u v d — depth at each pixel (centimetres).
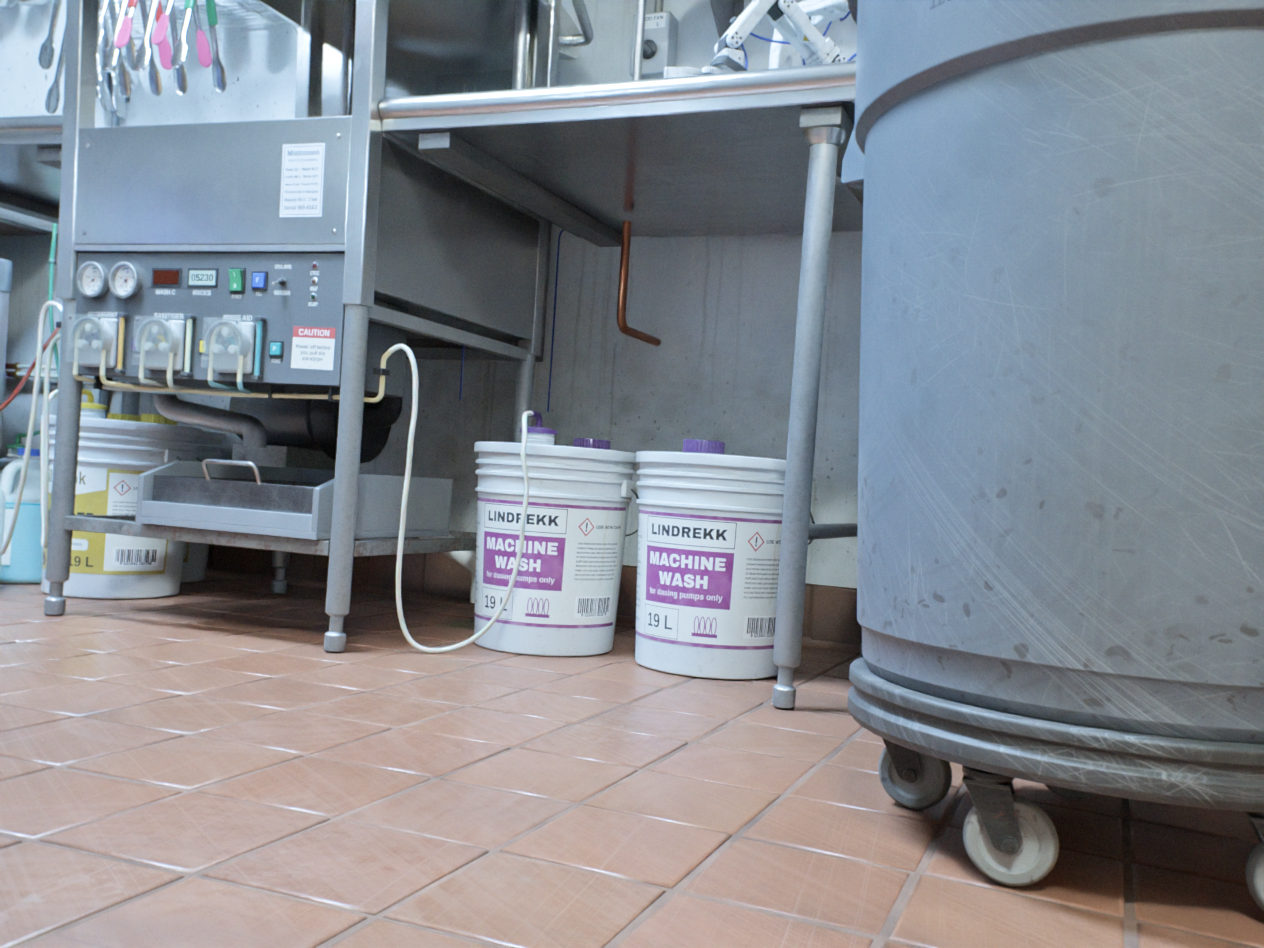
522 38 243.2
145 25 290.1
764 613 189.3
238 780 111.8
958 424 95.1
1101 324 88.1
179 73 289.1
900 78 100.1
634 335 239.8
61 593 213.5
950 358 95.7
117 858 89.9
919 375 98.7
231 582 286.4
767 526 187.9
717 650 186.9
